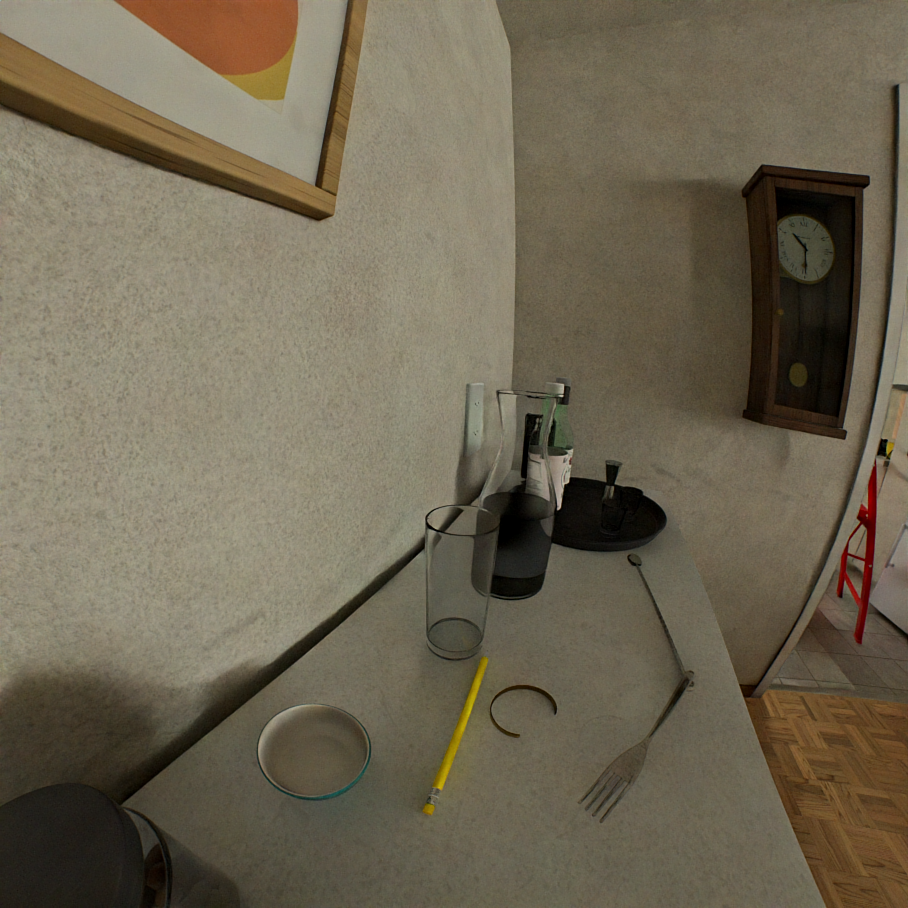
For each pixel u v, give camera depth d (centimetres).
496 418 89.3
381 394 41.4
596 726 21.1
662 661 27.2
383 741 20.5
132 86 8.2
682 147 59.4
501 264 79.0
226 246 18.6
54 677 9.5
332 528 35.8
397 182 35.1
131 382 14.6
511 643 33.0
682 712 20.3
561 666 29.1
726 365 72.1
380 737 20.8
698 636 29.6
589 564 48.5
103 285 11.5
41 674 9.0
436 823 13.8
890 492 103.9
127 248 12.1
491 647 32.5
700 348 74.7
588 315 86.5
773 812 10.2
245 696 23.6
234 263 19.7
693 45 46.3
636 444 88.5
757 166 51.5
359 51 19.5
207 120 12.4
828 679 73.2
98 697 11.6
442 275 51.1
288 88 16.2
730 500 78.1
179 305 16.7
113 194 10.2
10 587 8.3
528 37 62.0
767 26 36.3
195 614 19.8
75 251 9.6
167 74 9.2
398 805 15.0
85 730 10.4
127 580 14.8
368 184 30.6
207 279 18.1
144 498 16.3
